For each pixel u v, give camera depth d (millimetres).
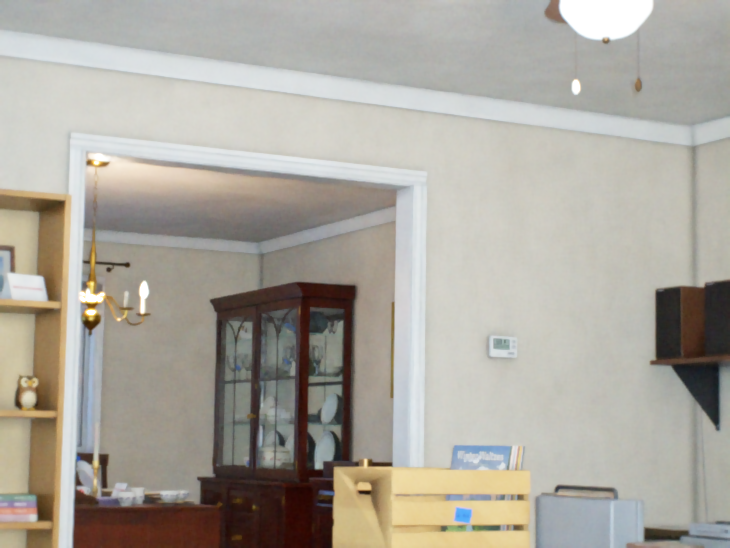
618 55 5433
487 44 5313
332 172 5822
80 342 10188
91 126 5401
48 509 4935
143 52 5456
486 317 6093
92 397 10072
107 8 4945
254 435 9733
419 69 5683
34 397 4972
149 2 4870
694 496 6496
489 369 6078
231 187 8394
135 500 7285
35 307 4947
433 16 4977
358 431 9273
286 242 10320
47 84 5340
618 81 5819
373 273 9232
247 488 9578
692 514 6483
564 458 6206
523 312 6177
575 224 6334
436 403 5952
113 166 7807
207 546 7134
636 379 6409
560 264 6282
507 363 6120
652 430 6424
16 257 5212
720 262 6456
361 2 4832
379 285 9154
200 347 10459
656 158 6562
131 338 10236
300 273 10153
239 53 5492
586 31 3486
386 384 8997
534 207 6247
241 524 9625
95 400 10075
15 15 5045
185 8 4931
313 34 5220
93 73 5422
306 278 10066
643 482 6379
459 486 4279
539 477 6142
